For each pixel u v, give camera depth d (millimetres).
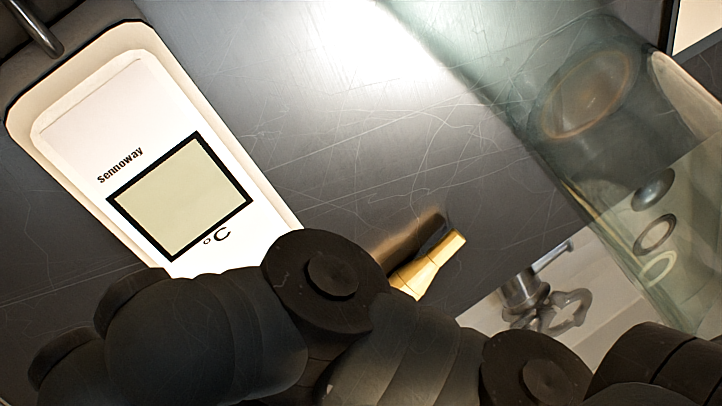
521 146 367
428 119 328
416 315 103
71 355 102
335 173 321
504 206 388
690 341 88
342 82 295
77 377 100
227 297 96
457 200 368
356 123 311
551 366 104
